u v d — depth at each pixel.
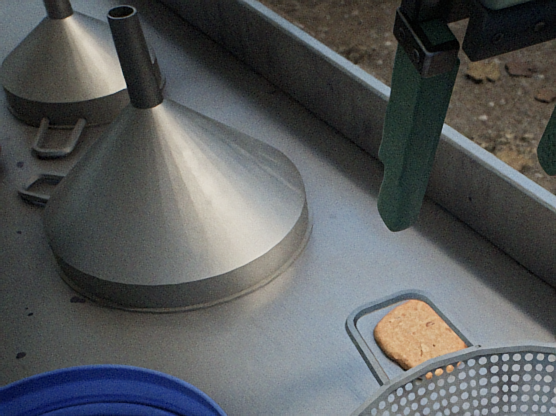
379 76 2.322
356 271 0.562
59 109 0.654
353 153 0.645
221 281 0.533
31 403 0.469
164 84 0.705
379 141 0.621
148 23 0.771
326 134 0.661
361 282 0.556
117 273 0.523
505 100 2.243
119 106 0.668
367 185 0.620
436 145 0.320
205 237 0.524
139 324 0.532
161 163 0.514
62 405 0.477
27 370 0.508
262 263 0.545
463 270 0.563
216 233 0.527
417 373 0.411
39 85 0.651
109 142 0.521
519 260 0.563
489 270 0.563
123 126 0.515
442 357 0.416
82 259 0.529
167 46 0.745
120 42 0.478
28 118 0.670
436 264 0.567
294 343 0.521
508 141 2.121
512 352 0.423
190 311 0.539
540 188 0.521
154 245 0.519
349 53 2.397
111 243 0.522
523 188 0.522
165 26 0.767
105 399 0.480
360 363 0.511
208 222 0.525
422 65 0.273
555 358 0.514
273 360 0.513
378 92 0.590
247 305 0.542
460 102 2.237
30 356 0.515
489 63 2.328
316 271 0.562
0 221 0.595
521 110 2.213
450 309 0.540
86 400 0.479
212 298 0.540
